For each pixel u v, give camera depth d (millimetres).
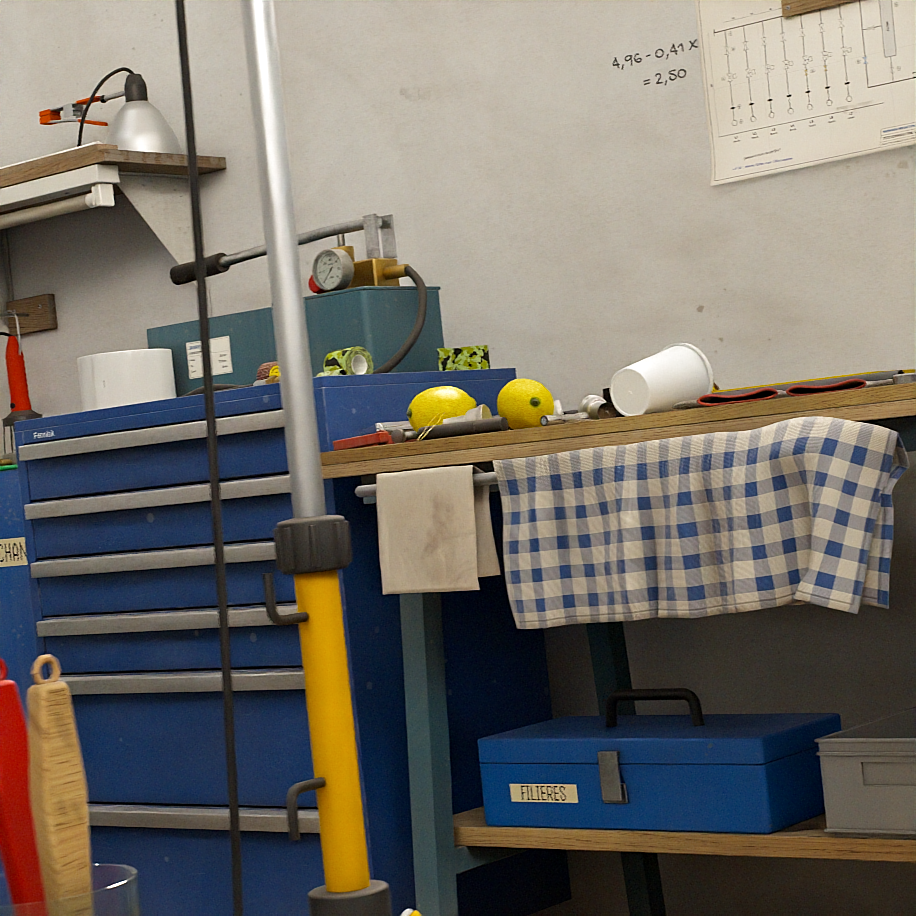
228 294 3965
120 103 4117
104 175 3746
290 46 3832
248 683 3101
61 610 3401
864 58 3123
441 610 2933
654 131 3360
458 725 3192
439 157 3633
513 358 3559
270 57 1549
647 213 3377
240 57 3911
